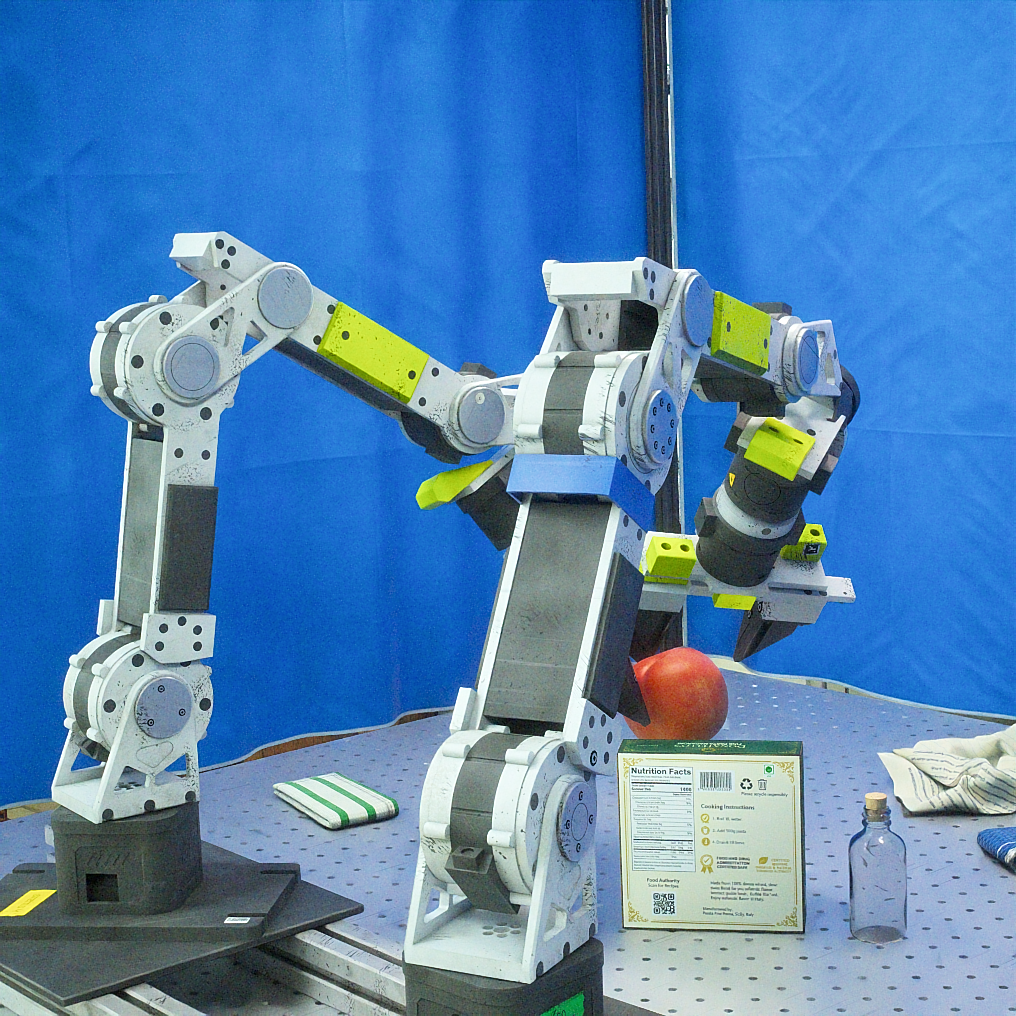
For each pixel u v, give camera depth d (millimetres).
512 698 1062
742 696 2065
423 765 1850
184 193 1808
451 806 1013
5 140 1703
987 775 1628
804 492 1355
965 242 1896
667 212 2165
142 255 1790
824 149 2020
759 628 1473
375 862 1573
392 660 2002
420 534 2029
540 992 1001
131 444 1349
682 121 2174
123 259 1783
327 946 1281
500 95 2050
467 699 1064
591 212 2154
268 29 1857
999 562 1917
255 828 1675
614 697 1067
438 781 1022
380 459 1967
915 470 1963
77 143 1737
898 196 1941
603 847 1587
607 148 2153
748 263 2101
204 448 1318
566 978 1014
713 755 1372
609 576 1067
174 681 1310
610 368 1082
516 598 1086
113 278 1780
